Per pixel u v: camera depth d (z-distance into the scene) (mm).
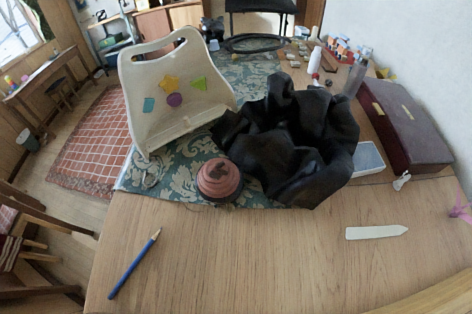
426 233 149
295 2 1596
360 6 540
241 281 159
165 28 1675
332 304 126
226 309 137
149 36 1748
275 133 223
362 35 592
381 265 142
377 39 494
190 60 253
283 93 268
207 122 297
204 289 153
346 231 182
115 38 1754
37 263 556
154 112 292
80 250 704
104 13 1662
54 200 909
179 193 235
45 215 477
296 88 388
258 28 1958
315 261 167
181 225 206
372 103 280
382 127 269
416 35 291
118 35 1794
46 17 1115
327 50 564
